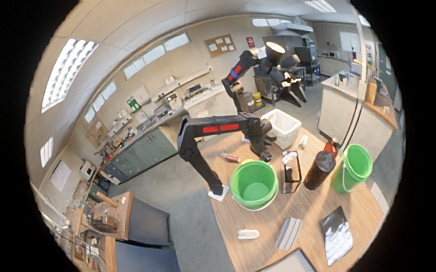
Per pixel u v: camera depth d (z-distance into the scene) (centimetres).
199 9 96.7
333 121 94.2
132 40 96.1
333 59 167.5
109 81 156.2
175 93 190.5
